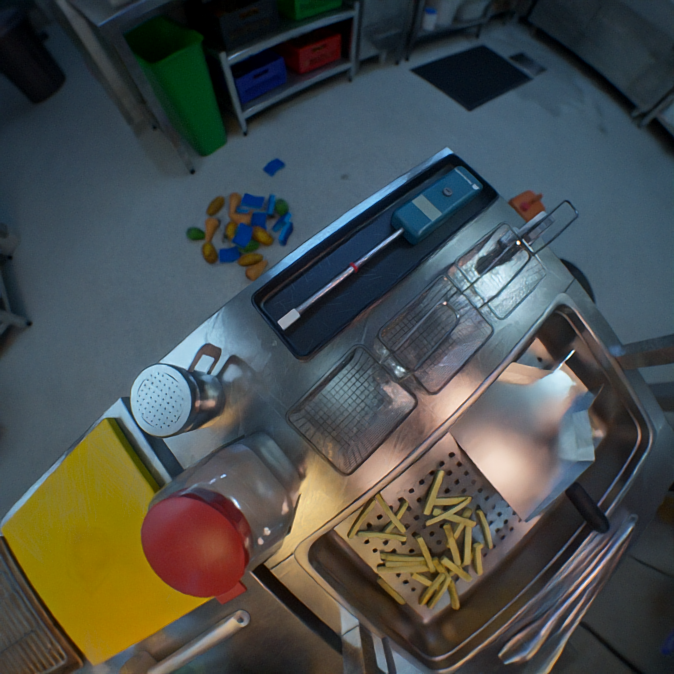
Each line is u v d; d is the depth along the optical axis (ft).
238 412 1.141
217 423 1.132
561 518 1.206
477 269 1.258
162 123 3.510
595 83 5.736
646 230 4.675
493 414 1.367
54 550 0.930
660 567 2.386
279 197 4.646
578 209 4.702
